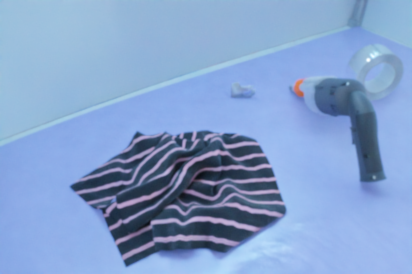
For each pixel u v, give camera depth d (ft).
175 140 1.763
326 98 1.757
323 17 3.263
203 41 2.498
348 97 1.646
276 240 1.411
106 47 2.039
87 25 1.880
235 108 2.206
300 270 1.294
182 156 1.590
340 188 1.651
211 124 2.063
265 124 2.072
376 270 1.281
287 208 1.551
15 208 1.510
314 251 1.364
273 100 2.294
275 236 1.427
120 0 1.917
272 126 2.057
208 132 1.866
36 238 1.384
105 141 1.921
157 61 2.344
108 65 2.120
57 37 1.807
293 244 1.393
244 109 2.199
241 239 1.380
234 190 1.540
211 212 1.389
